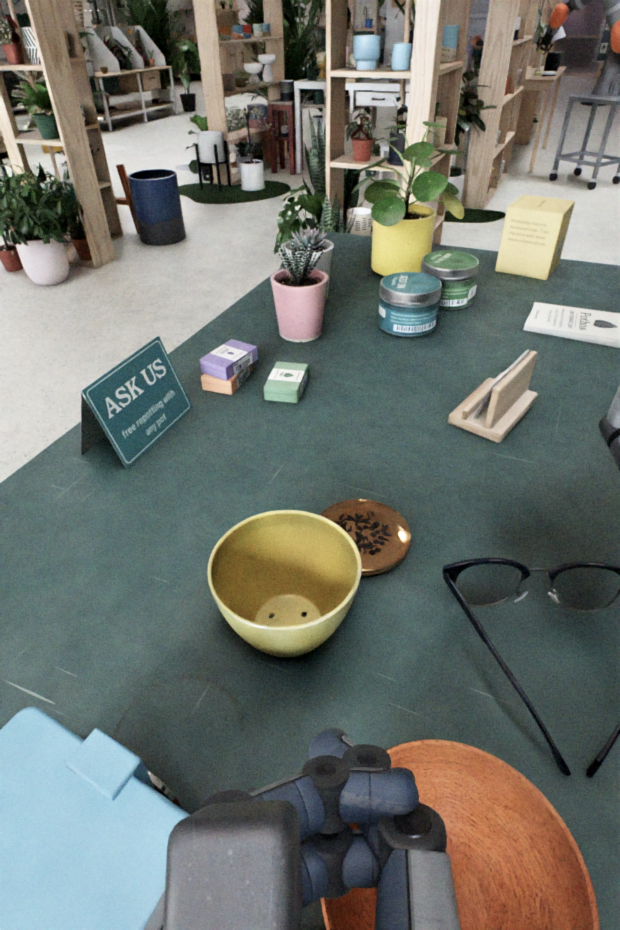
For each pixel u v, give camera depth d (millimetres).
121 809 239
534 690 370
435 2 2080
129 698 371
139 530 492
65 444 592
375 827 177
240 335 783
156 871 222
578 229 3958
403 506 509
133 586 444
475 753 290
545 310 807
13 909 213
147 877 220
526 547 468
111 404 542
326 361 721
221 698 370
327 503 514
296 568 424
